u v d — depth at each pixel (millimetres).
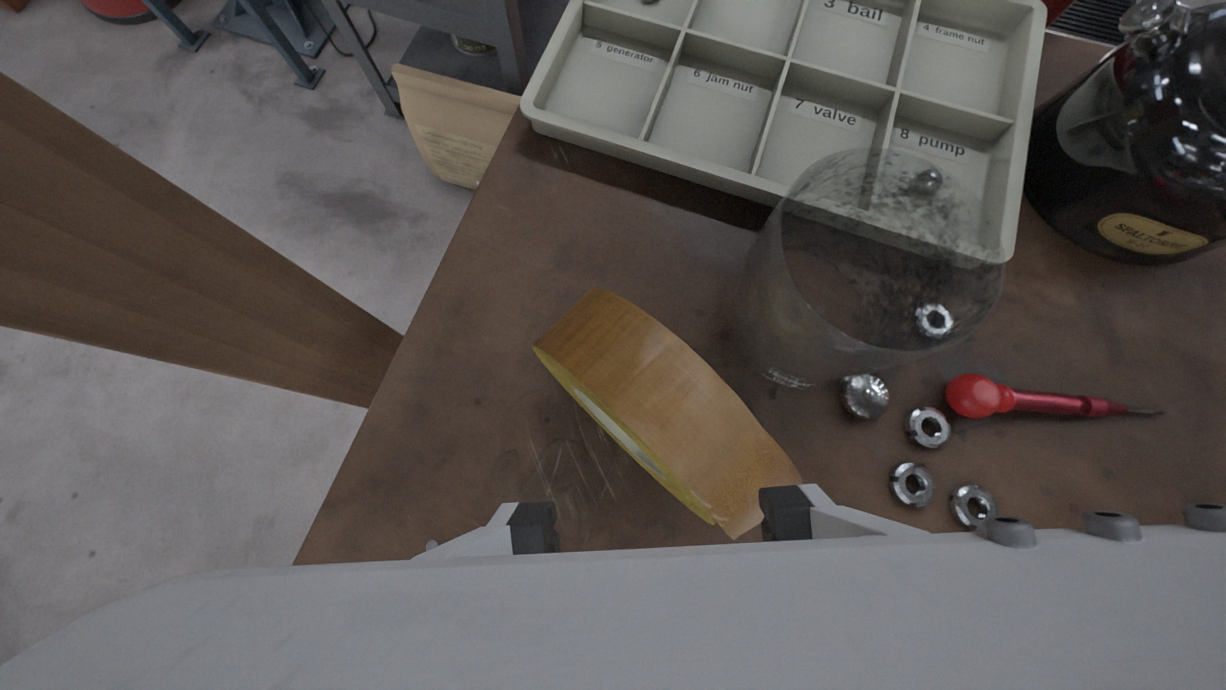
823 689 54
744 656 59
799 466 333
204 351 310
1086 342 357
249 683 64
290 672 65
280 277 351
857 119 409
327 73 1415
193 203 271
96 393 1149
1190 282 370
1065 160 358
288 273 358
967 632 60
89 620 83
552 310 366
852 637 61
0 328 1196
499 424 342
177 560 1044
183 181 1313
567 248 380
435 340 360
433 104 1029
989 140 401
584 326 240
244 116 1373
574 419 343
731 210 389
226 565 1041
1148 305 365
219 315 312
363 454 336
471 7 942
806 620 64
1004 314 363
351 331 462
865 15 441
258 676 65
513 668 61
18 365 1169
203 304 298
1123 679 52
